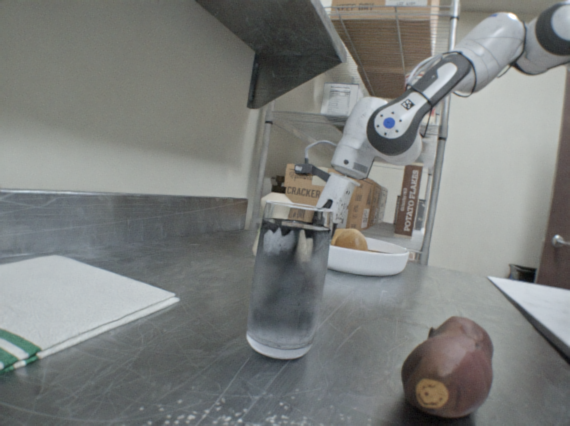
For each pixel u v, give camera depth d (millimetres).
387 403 252
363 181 1217
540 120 2312
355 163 752
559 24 543
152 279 479
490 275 2480
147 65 693
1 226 439
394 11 1097
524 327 472
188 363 275
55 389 207
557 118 2264
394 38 1250
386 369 309
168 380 245
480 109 2477
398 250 849
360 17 1146
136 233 699
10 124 462
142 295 389
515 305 651
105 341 284
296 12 784
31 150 501
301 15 796
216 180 1024
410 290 625
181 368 265
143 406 210
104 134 629
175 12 732
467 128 2521
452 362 216
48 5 474
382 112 647
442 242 2618
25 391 198
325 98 1150
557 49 567
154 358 273
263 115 1228
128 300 366
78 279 403
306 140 1688
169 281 484
